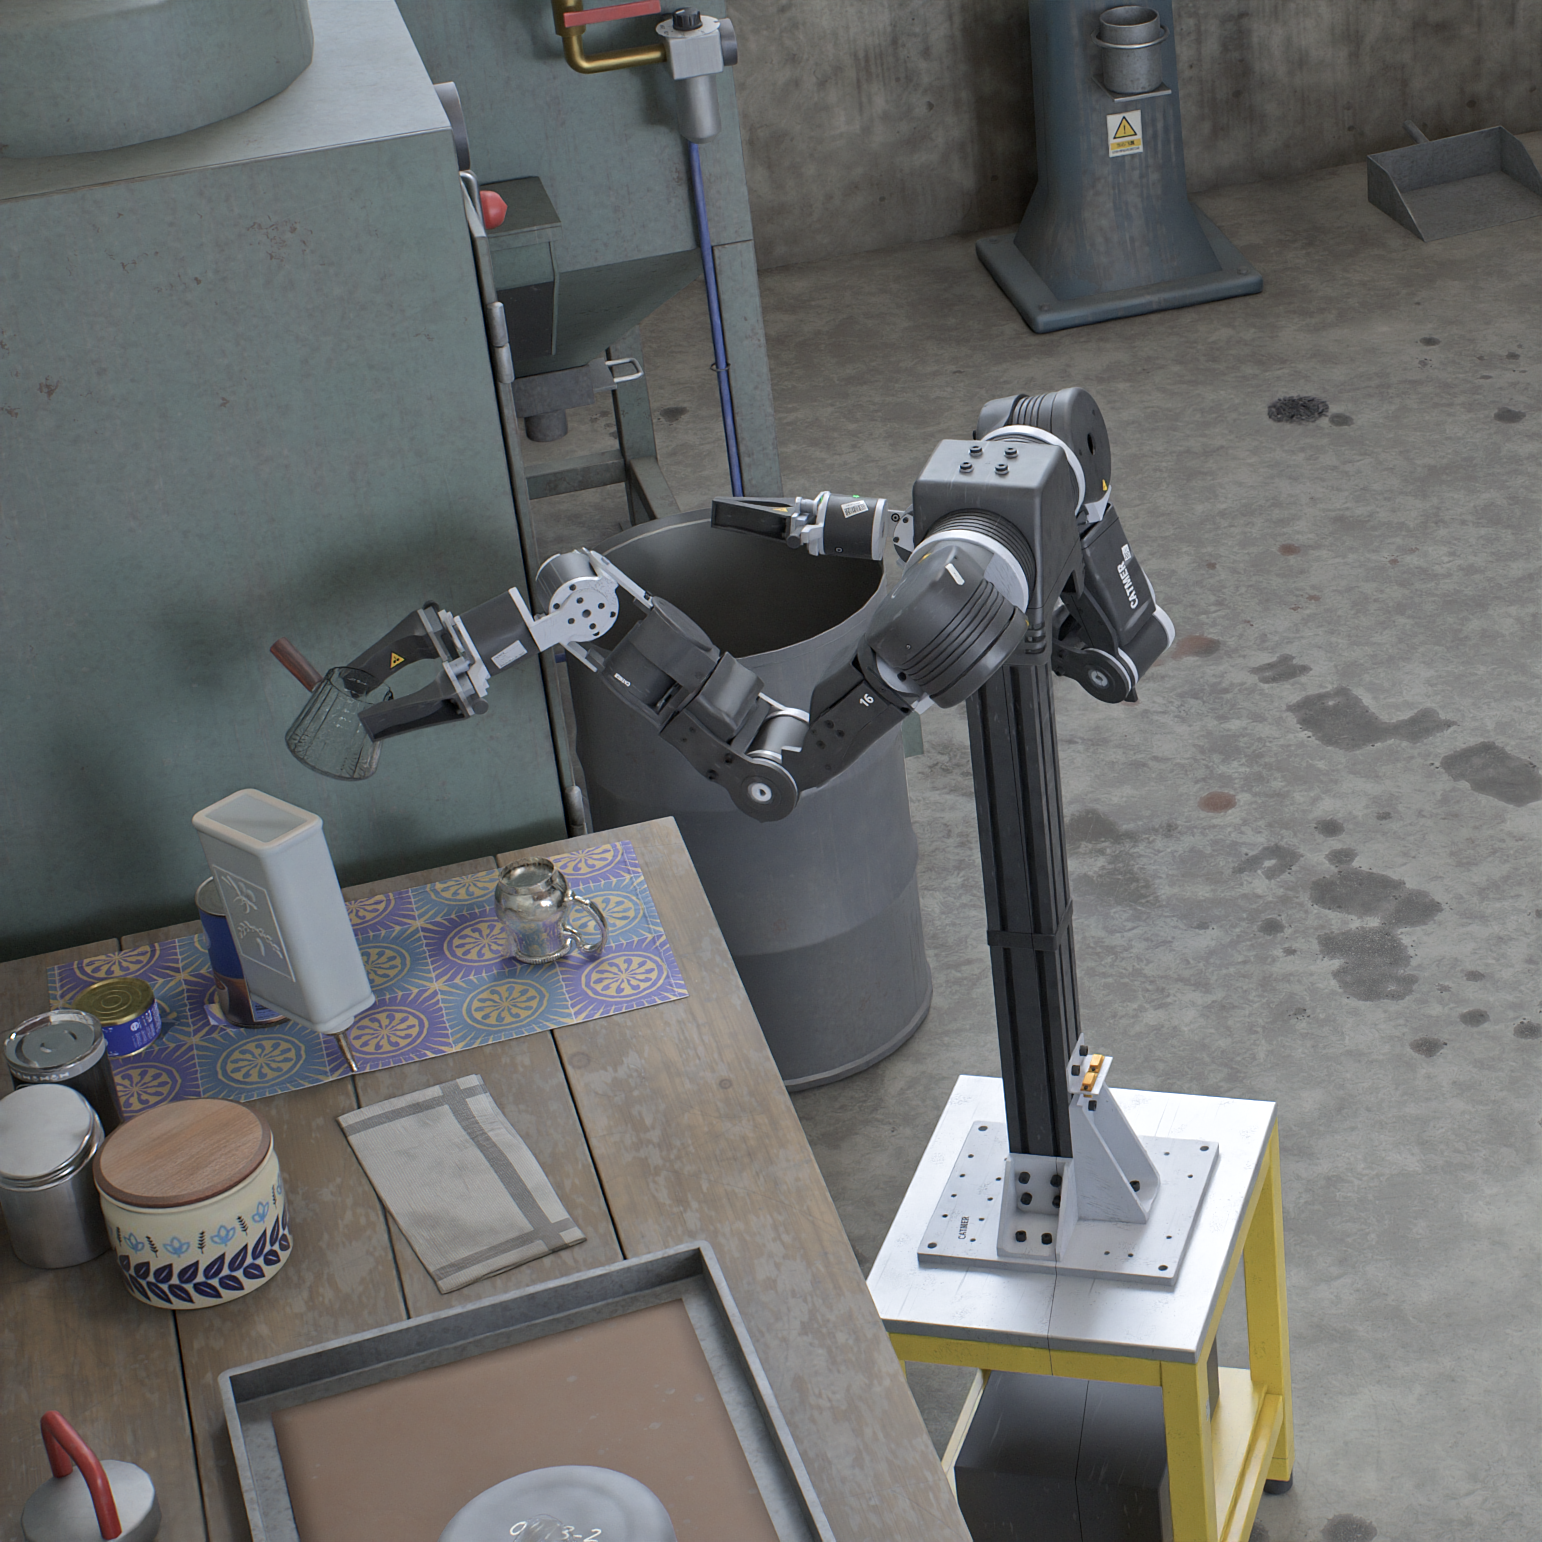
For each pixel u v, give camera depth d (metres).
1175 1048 4.344
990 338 6.151
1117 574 3.173
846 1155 4.188
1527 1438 3.725
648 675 2.925
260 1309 2.662
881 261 6.458
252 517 3.038
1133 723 5.014
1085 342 6.120
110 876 3.144
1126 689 3.210
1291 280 6.309
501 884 3.001
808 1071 4.293
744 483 4.399
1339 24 6.624
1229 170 6.683
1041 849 3.105
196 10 2.934
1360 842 4.725
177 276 2.921
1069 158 6.120
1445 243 6.422
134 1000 2.954
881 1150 4.194
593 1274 2.634
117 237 2.890
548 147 4.119
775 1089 2.873
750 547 4.356
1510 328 6.098
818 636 4.042
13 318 2.890
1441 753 4.911
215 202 2.904
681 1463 2.491
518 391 5.002
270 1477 2.499
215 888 2.957
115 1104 2.798
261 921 2.842
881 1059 4.343
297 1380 2.577
